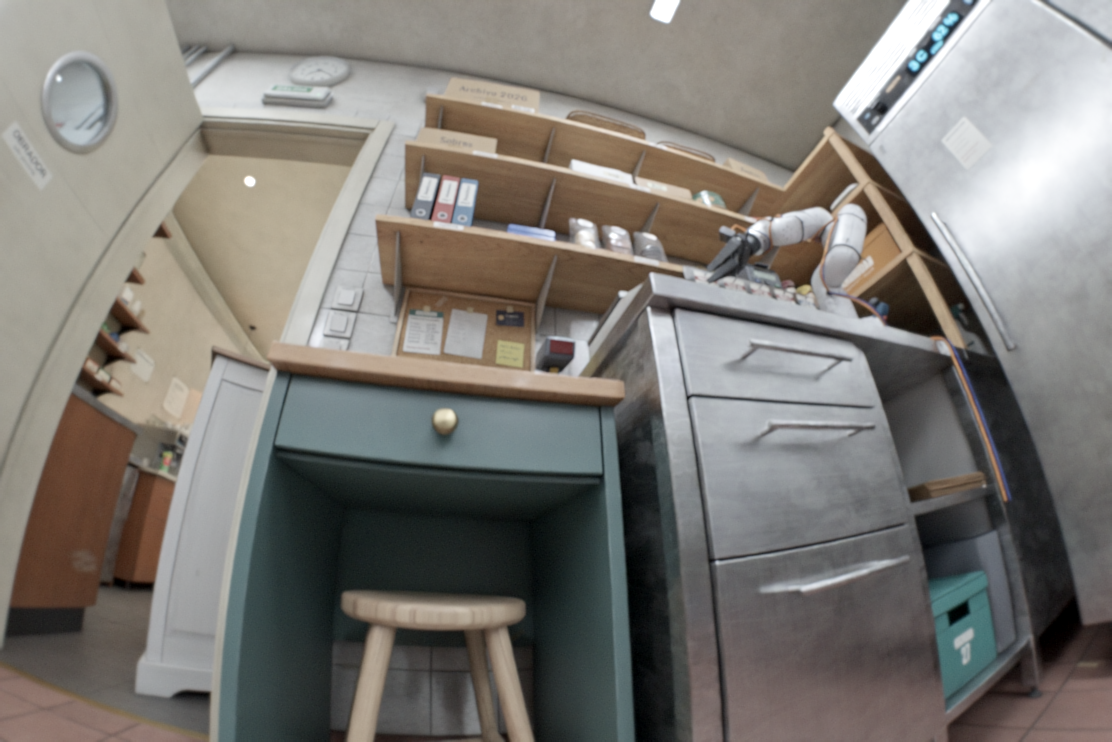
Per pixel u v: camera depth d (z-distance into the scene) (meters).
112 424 1.148
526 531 0.934
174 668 0.711
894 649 0.422
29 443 0.674
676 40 1.811
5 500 0.563
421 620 0.448
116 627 1.013
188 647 0.776
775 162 2.463
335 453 0.470
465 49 1.833
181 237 2.834
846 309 0.924
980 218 0.838
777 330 0.665
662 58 1.902
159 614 0.762
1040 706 0.400
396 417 0.516
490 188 1.306
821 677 0.384
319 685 0.575
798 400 0.599
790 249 1.575
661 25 1.745
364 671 0.414
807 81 1.943
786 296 1.249
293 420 0.470
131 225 1.061
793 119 2.171
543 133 1.465
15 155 0.521
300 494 0.553
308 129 1.460
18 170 0.542
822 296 0.984
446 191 1.116
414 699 0.693
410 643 0.735
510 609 0.526
